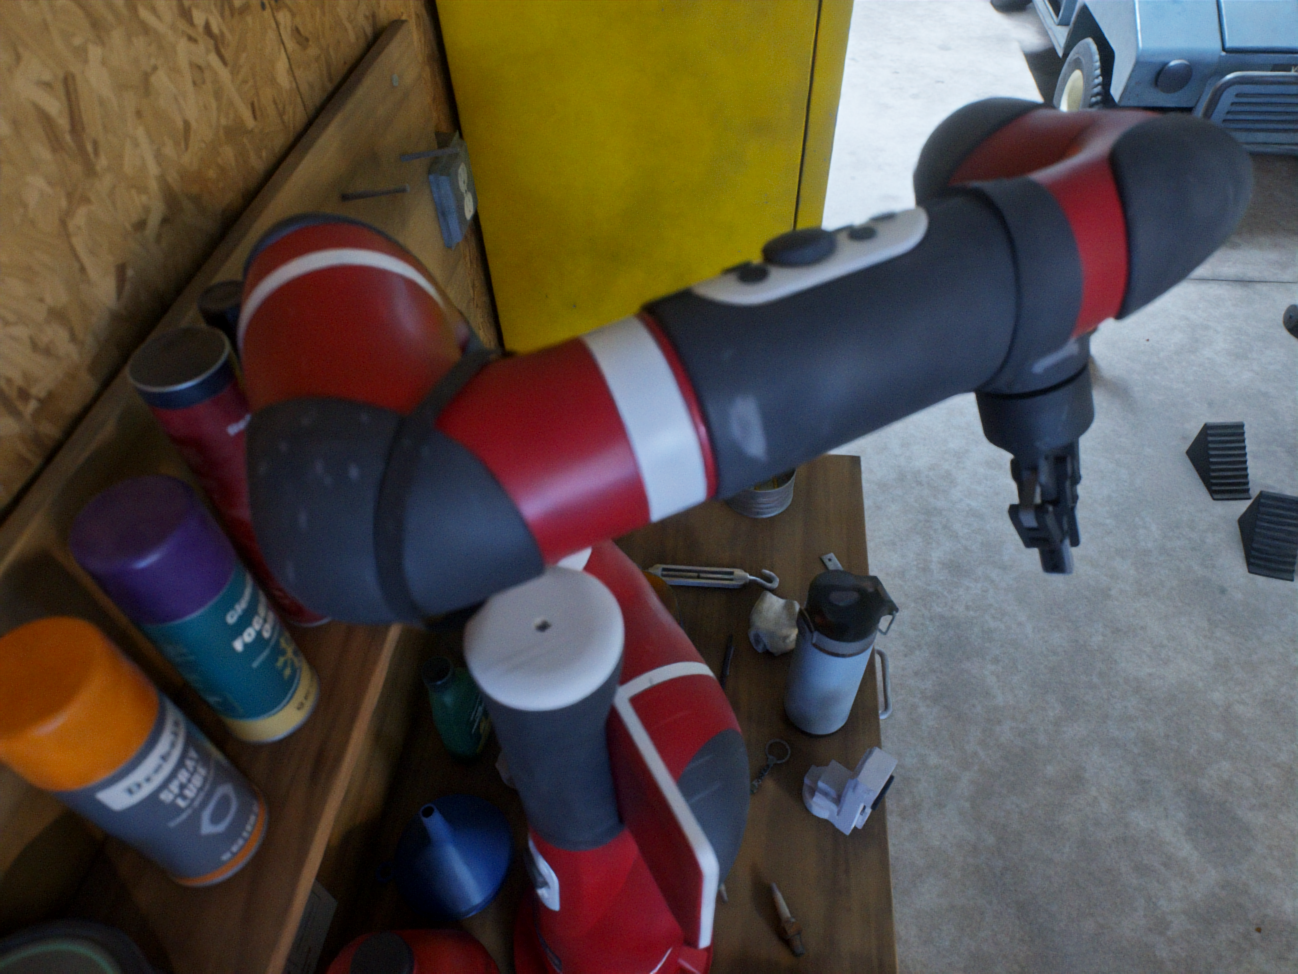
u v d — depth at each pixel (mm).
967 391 388
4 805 450
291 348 361
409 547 319
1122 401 2590
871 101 3956
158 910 497
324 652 607
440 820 857
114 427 512
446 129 1124
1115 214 365
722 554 1202
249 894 501
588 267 1273
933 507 2351
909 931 1658
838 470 1297
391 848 954
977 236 352
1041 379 552
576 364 338
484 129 1128
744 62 1022
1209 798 1800
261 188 704
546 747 440
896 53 4286
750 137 1091
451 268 1088
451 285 1092
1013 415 577
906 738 1916
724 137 1095
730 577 1161
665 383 332
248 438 354
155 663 564
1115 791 1818
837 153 3653
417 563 323
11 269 468
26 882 468
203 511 448
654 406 331
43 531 464
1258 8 2798
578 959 713
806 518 1238
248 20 671
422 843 903
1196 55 2797
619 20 1004
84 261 520
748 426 337
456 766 1013
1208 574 2167
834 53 1002
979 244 351
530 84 1075
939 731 1924
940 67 4159
